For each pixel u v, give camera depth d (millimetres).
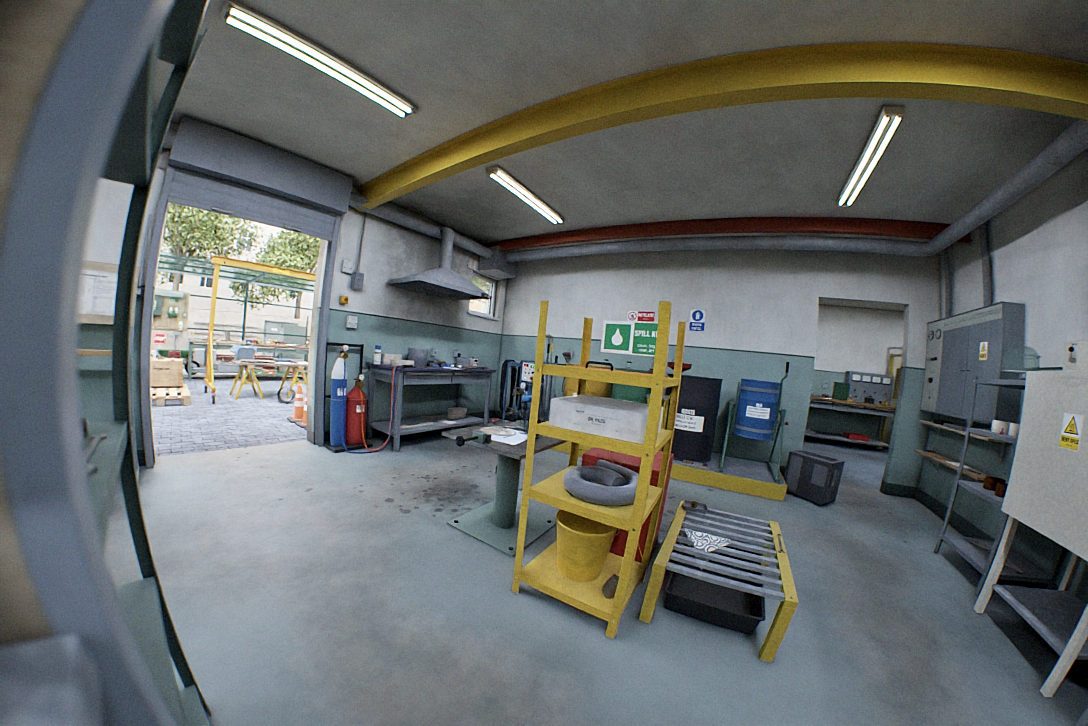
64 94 71
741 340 3362
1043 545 687
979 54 470
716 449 3508
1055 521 455
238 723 515
